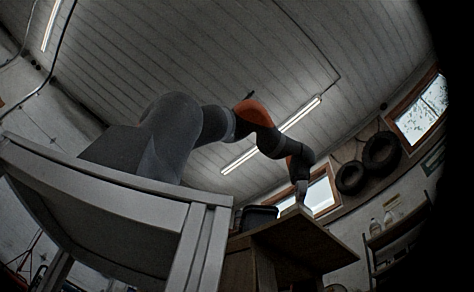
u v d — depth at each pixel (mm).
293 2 2553
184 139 494
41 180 200
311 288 578
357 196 2437
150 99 3914
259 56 3103
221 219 186
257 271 449
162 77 3630
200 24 3031
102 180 216
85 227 328
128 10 3081
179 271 141
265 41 2961
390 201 1865
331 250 545
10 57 3475
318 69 2972
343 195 2687
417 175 1640
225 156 4247
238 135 908
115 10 3125
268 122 898
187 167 4629
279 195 3988
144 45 3380
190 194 209
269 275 462
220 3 2804
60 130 3575
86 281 2254
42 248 2133
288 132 3669
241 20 2876
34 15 3371
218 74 3400
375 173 2276
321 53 2831
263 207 697
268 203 4138
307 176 945
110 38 3416
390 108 2677
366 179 2463
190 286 136
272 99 3419
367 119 3097
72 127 3807
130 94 3948
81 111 4247
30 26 3535
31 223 2247
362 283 1437
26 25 3535
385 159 2164
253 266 462
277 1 2606
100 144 343
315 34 2710
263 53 3064
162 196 210
